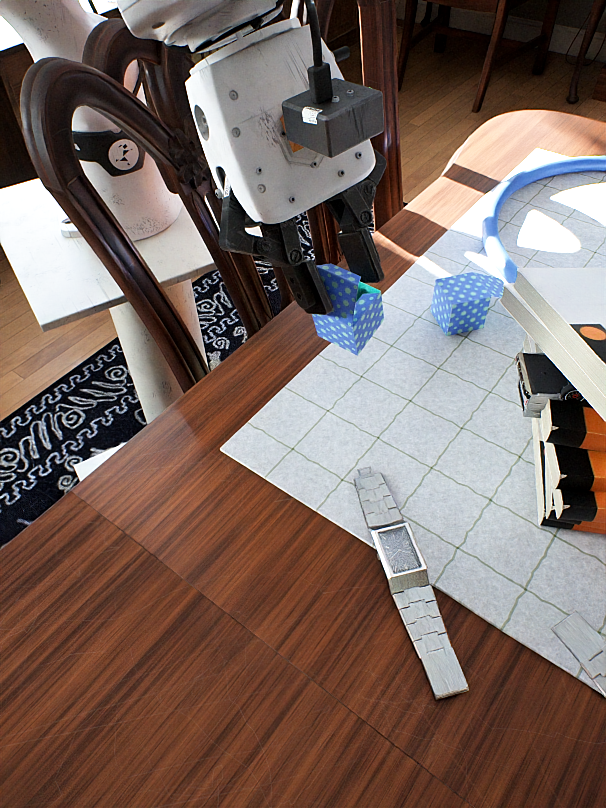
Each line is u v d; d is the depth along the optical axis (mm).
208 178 648
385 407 531
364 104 344
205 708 380
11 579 440
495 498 468
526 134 855
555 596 417
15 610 425
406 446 503
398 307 617
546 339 415
